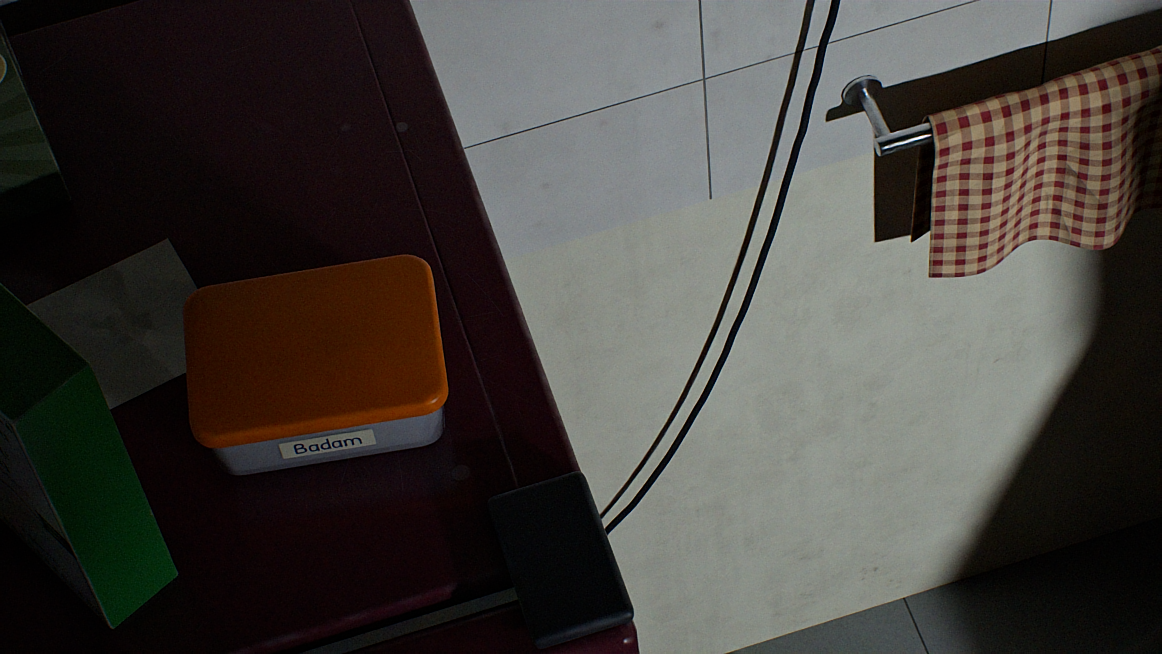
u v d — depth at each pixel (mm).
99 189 1654
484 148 2042
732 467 2556
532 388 1543
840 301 2375
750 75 2070
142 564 1452
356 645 1472
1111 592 2884
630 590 2695
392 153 1653
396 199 1631
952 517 2782
